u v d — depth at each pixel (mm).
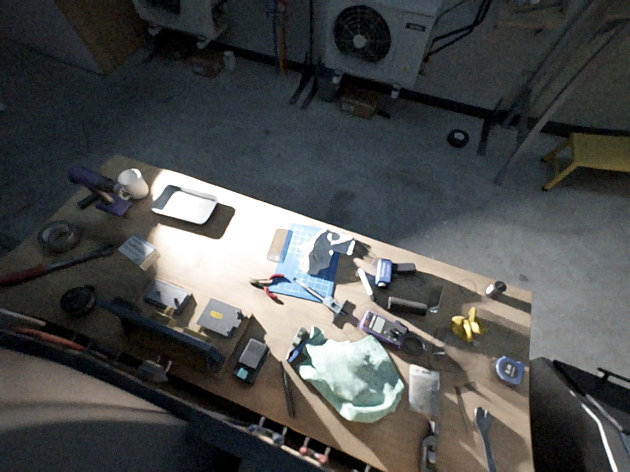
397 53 2366
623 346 1999
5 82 3068
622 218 2454
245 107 3025
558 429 1048
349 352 1021
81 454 361
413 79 2475
